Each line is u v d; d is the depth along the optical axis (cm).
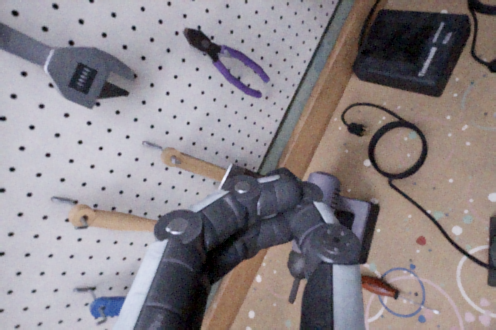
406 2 73.6
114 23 37.5
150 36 40.9
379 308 60.3
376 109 71.1
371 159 66.1
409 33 64.7
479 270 53.2
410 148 64.7
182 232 15.2
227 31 48.6
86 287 46.7
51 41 34.0
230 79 46.3
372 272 62.7
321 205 19.2
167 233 15.1
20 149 35.3
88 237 44.3
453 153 60.0
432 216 53.8
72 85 32.1
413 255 59.4
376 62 67.2
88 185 41.9
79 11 34.8
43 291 42.5
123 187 45.5
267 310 73.3
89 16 35.6
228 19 48.0
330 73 70.4
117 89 35.2
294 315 69.4
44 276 41.9
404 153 65.2
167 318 12.1
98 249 46.0
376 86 72.5
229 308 74.2
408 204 62.2
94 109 39.2
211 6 45.4
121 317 12.0
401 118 66.7
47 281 42.4
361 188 68.4
